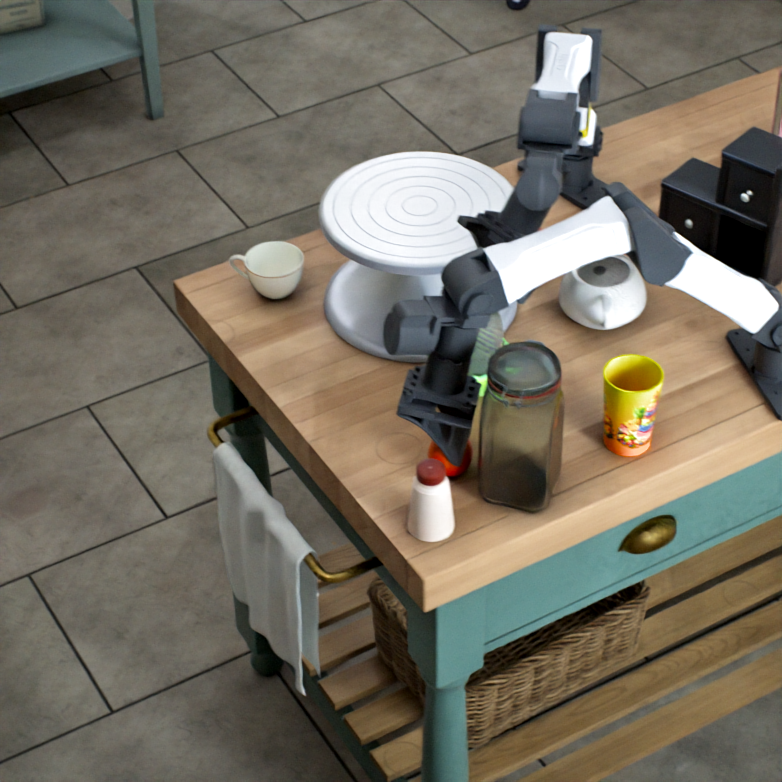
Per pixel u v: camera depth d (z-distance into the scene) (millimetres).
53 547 3683
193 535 3700
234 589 2939
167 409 3994
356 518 2501
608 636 3057
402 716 3074
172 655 3459
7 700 3385
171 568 3631
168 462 3865
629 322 2751
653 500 2525
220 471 2783
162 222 4527
